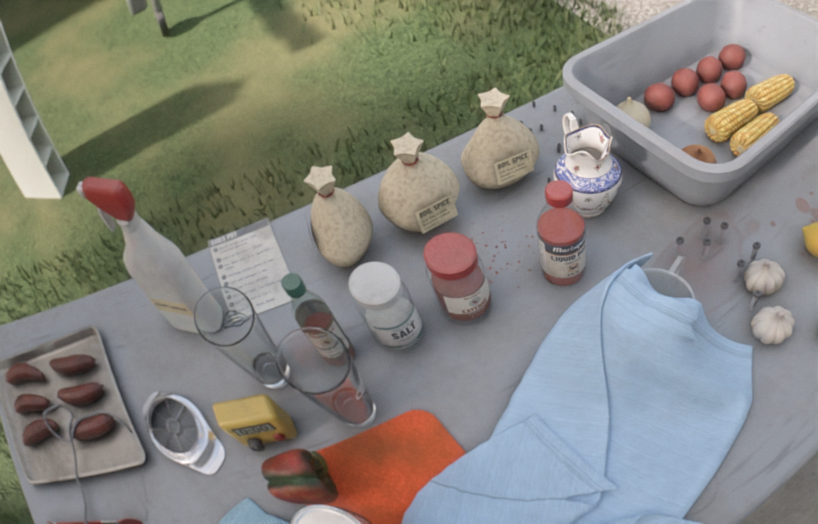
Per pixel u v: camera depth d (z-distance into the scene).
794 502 0.942
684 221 0.864
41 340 0.404
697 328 0.612
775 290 0.736
